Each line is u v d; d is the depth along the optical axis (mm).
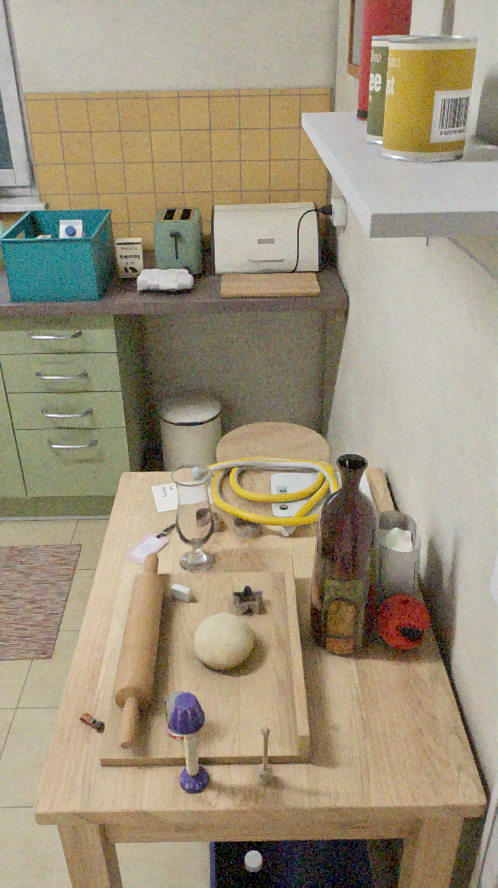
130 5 2425
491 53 951
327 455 2029
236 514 1511
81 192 2717
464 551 1112
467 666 1108
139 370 2905
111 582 1384
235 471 1682
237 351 3051
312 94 2557
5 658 2208
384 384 1737
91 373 2458
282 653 1200
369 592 1159
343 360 2469
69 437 2582
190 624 1261
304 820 1060
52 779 1023
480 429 1025
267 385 3131
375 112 942
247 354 3058
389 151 851
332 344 2778
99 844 1051
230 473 1712
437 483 1265
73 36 2469
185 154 2653
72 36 2469
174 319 2978
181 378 3111
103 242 2605
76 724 1103
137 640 1155
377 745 1063
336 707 1123
